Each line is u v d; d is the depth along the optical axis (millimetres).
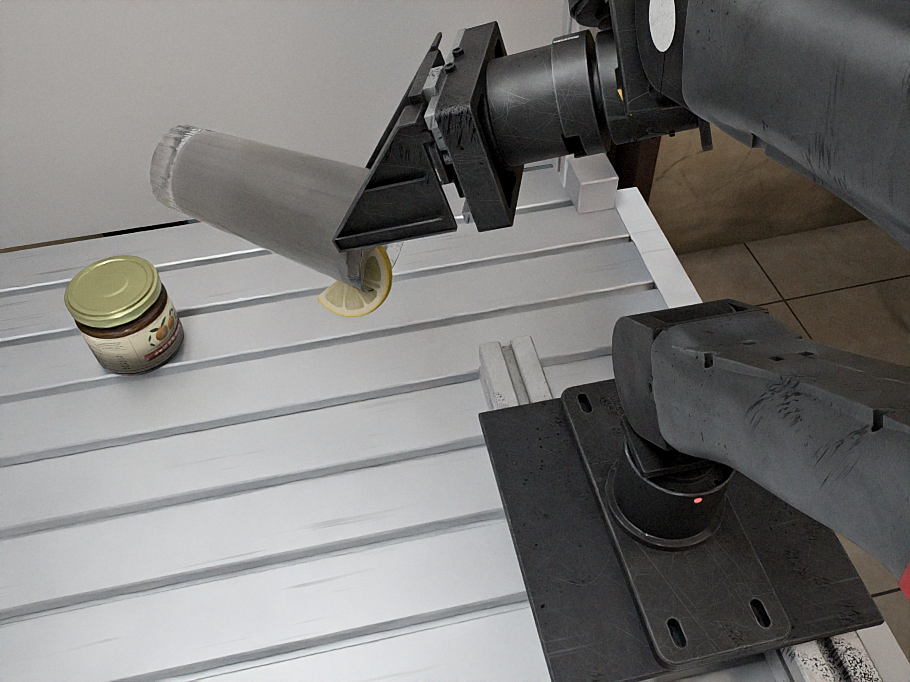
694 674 471
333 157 722
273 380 612
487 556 512
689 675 471
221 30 614
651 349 363
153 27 602
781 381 275
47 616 494
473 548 516
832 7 211
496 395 546
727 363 310
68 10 580
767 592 433
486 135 396
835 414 240
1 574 514
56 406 602
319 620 487
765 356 305
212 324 653
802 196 1652
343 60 654
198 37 615
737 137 266
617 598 443
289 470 559
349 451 567
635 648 425
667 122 380
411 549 516
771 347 318
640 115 377
